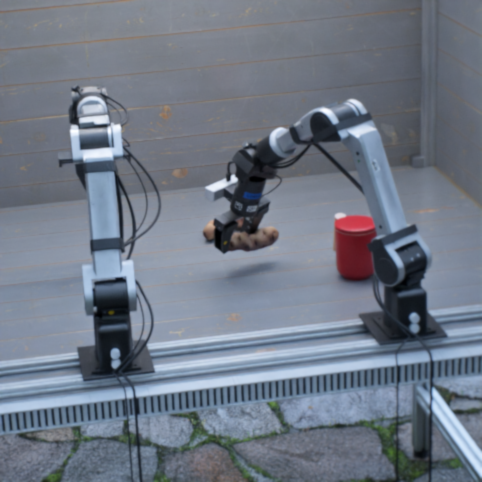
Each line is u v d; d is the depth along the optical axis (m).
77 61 3.103
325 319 2.489
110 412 2.264
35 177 3.186
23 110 3.126
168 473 3.560
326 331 2.416
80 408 2.254
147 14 3.088
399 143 3.285
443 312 2.437
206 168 3.238
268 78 3.181
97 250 2.280
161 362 2.364
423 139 3.267
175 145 3.207
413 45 3.203
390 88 3.232
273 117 3.217
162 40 3.114
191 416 3.841
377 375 2.307
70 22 3.070
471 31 2.945
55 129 3.152
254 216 2.693
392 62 3.210
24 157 3.165
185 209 3.109
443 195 3.084
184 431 3.768
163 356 2.386
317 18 3.147
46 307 2.626
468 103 3.012
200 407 2.285
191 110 3.182
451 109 3.128
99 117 2.391
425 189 3.131
